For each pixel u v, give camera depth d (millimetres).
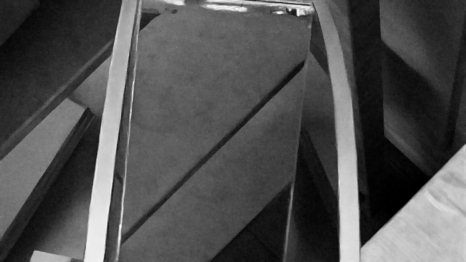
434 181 549
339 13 742
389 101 1247
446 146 1211
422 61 1019
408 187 1401
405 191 1400
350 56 811
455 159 551
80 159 829
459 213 543
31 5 559
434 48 959
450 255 538
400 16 966
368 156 1103
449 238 540
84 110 821
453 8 843
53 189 826
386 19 1008
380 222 1394
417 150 1326
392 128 1343
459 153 551
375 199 1317
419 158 1352
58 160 822
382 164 1189
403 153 1405
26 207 816
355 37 773
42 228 819
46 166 814
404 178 1404
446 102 1061
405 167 1408
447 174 549
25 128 569
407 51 1033
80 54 573
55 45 577
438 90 1051
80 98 842
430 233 542
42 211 823
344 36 779
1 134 568
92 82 844
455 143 1155
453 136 1197
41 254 172
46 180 820
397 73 1124
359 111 942
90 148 830
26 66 576
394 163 1411
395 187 1403
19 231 817
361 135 1017
